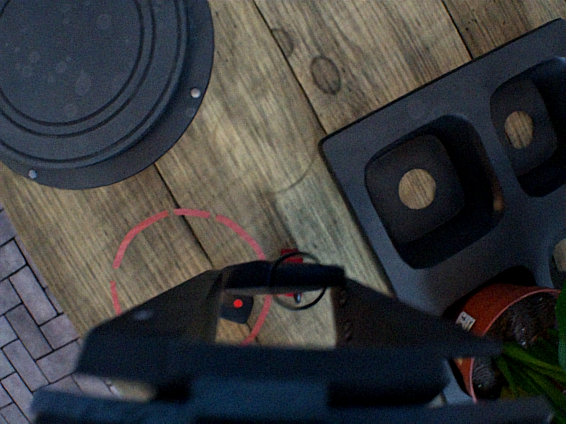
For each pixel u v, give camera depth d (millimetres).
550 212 363
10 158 372
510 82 382
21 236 387
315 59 384
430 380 63
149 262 399
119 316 81
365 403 70
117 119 345
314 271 137
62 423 55
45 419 55
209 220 398
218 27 375
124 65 340
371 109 394
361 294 126
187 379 61
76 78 338
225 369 62
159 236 397
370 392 66
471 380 313
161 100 346
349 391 65
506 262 366
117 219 392
